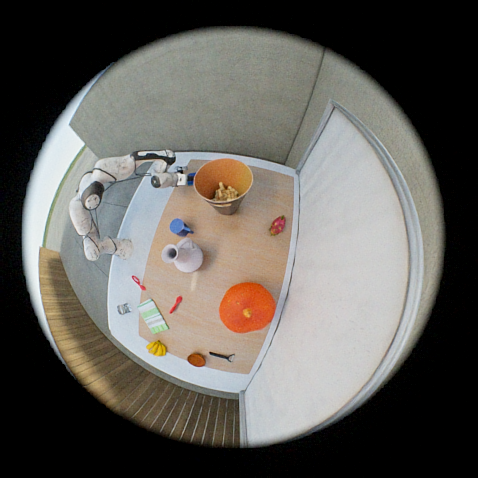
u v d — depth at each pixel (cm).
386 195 12.1
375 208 16.6
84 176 19.3
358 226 23.3
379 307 9.7
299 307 45.1
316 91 41.9
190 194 77.5
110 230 172.9
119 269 66.0
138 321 56.9
